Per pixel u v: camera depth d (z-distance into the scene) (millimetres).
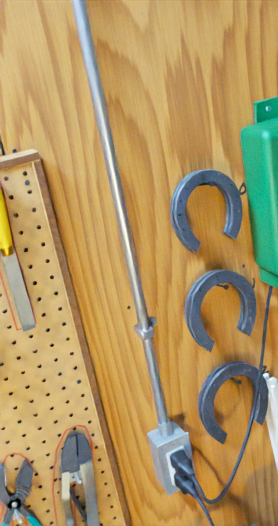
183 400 1061
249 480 1188
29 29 778
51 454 948
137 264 912
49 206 827
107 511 1028
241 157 967
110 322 954
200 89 903
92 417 960
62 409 933
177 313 1002
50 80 808
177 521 1139
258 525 1237
